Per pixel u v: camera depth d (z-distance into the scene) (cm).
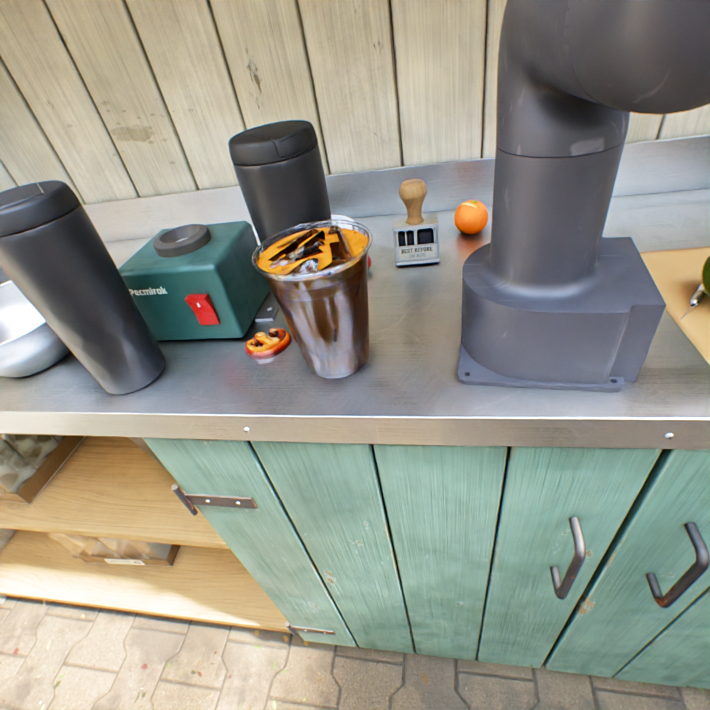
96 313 36.0
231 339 46.4
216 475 45.9
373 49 52.0
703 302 39.2
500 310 31.6
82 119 62.8
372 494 44.0
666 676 71.6
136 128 62.6
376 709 88.7
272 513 50.2
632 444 32.7
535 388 34.5
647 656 66.1
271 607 96.3
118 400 41.4
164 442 42.9
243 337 46.4
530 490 39.7
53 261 32.2
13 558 115.8
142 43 55.6
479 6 47.8
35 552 116.3
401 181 61.8
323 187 37.7
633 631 60.0
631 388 32.9
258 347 43.4
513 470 37.9
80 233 33.2
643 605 53.5
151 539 73.7
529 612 60.8
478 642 74.7
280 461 42.3
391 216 65.1
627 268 32.3
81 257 33.5
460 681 90.2
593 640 64.8
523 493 40.2
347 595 66.3
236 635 103.8
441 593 60.3
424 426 34.7
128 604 101.5
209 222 70.8
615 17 15.0
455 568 53.8
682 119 52.3
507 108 25.8
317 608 72.8
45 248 31.5
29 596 107.3
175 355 45.8
